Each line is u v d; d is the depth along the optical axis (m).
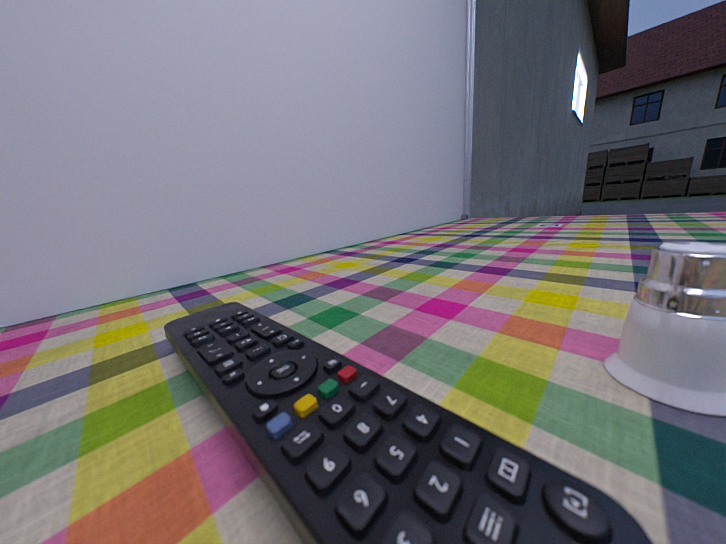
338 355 0.111
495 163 1.907
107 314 0.253
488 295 0.217
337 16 0.461
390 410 0.077
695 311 0.091
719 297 0.088
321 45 0.445
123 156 0.285
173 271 0.330
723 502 0.068
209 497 0.080
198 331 0.146
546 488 0.054
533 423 0.095
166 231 0.320
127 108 0.283
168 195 0.317
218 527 0.072
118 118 0.279
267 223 0.412
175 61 0.308
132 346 0.182
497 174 1.966
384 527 0.051
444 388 0.116
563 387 0.111
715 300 0.088
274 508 0.075
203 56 0.327
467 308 0.195
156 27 0.293
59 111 0.251
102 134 0.272
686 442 0.084
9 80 0.229
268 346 0.120
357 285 0.275
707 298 0.089
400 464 0.061
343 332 0.175
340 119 0.492
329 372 0.100
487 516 0.050
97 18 0.261
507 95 1.923
